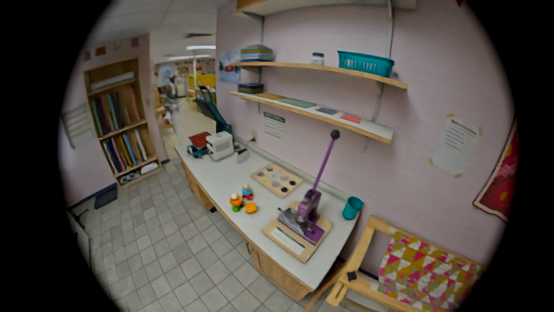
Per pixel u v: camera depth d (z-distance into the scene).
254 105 1.341
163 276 0.880
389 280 0.523
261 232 0.791
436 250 0.552
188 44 3.022
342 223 0.874
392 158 0.754
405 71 0.562
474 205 0.424
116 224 1.099
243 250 1.361
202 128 3.921
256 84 1.084
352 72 0.547
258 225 0.829
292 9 0.767
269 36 0.977
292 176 1.247
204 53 5.617
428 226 0.674
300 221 0.812
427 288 0.421
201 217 1.621
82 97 0.819
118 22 0.623
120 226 1.108
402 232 0.716
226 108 1.674
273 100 0.925
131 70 1.383
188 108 5.688
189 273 1.009
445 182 0.565
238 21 1.103
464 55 0.323
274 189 1.100
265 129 1.342
